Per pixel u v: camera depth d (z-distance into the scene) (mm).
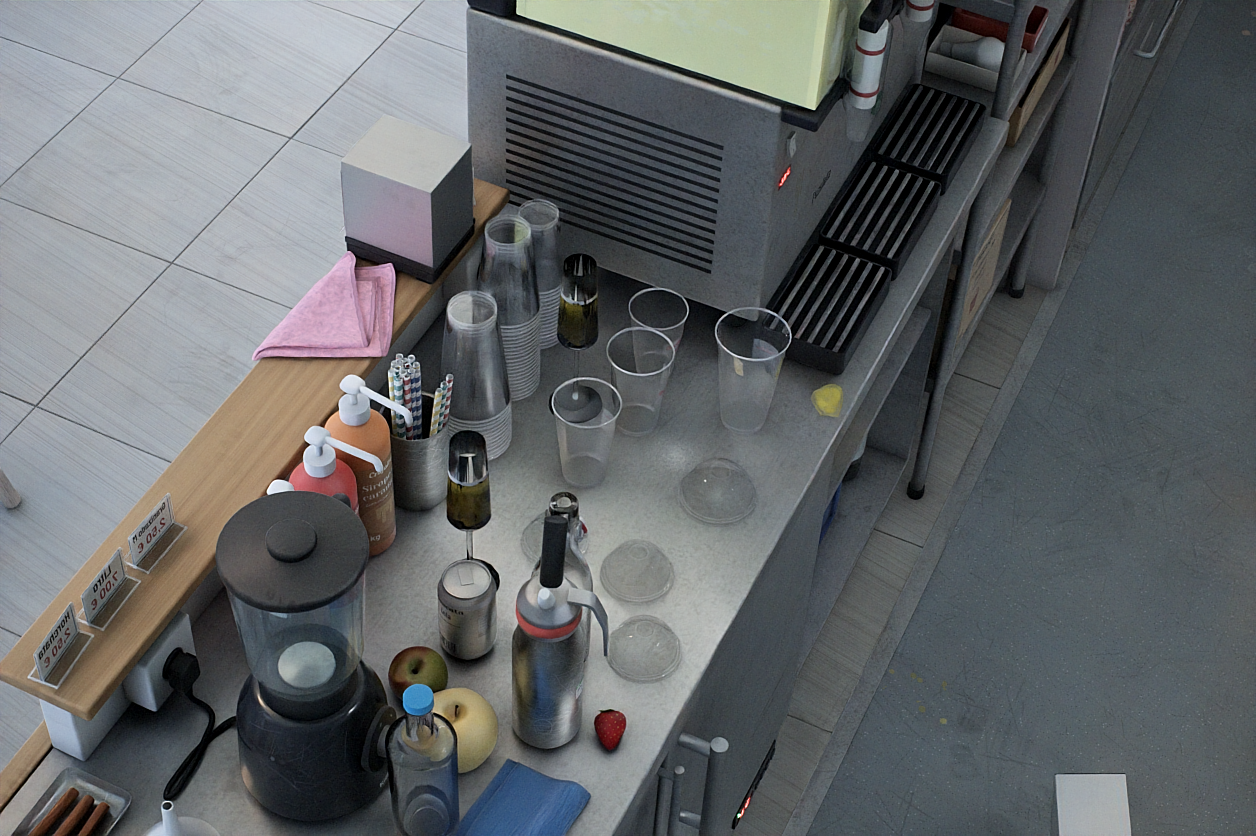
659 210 2587
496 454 2530
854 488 3556
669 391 2627
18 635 3418
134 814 2153
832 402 2628
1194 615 3576
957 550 3652
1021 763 3342
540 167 2628
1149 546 3681
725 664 2535
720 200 2530
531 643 2113
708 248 2594
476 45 2535
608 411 2597
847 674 3450
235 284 4033
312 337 2434
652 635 2354
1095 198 4351
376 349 2427
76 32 4578
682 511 2487
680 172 2528
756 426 2592
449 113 4440
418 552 2422
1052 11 3312
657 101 2467
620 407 2431
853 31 2402
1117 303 4127
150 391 3821
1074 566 3640
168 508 2218
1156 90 4630
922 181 2890
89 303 3975
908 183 2903
